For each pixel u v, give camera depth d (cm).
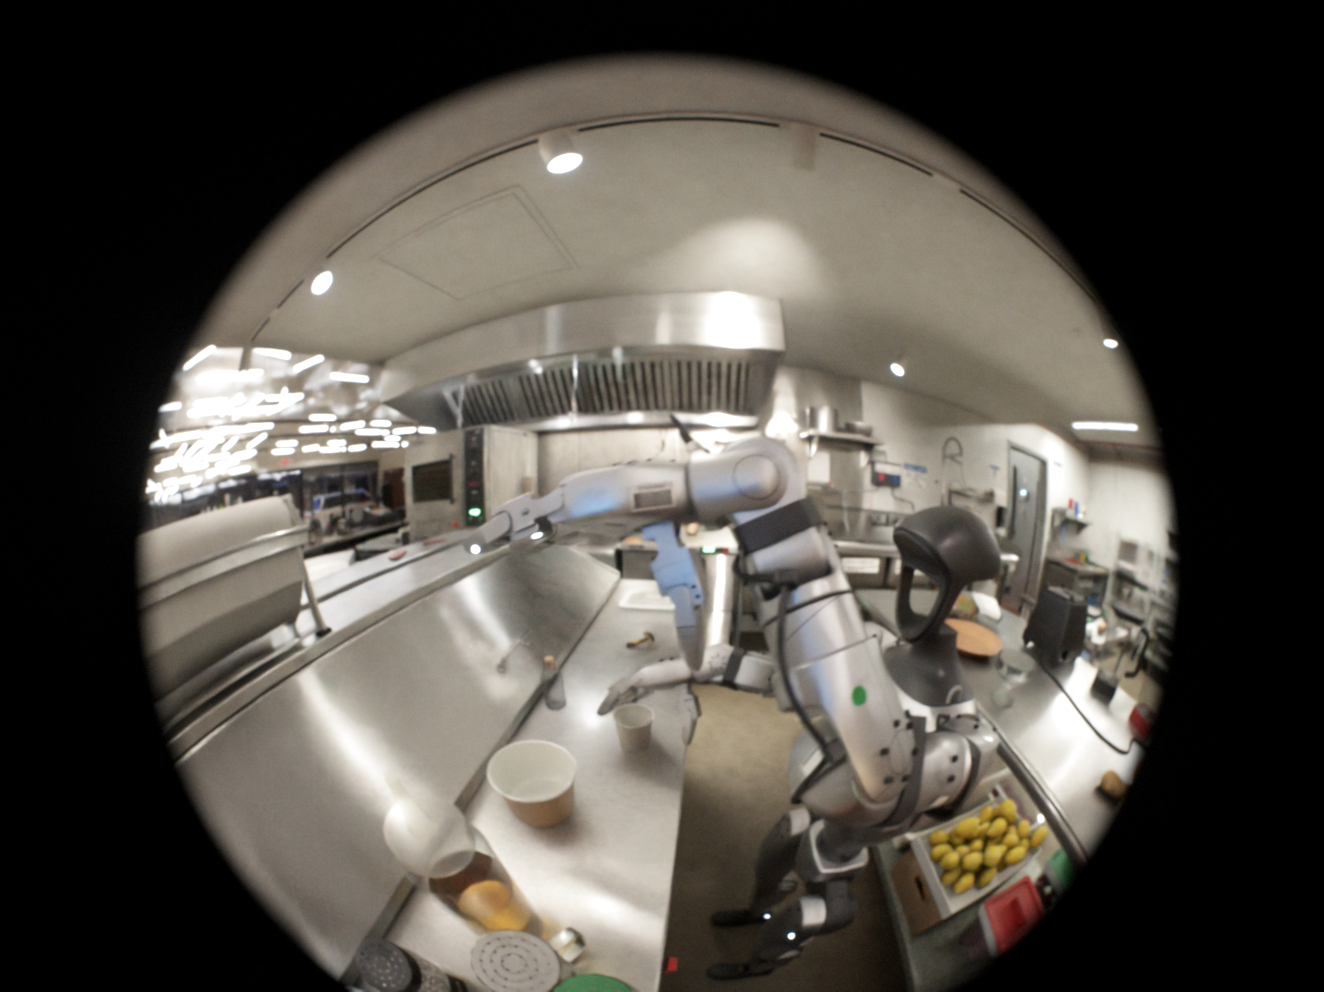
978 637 78.3
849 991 30.7
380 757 31.7
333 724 29.9
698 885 90.9
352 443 657.4
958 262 53.5
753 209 67.4
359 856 17.9
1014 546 233.4
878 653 16.9
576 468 295.4
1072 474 208.2
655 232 87.3
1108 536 169.3
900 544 32.8
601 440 287.3
